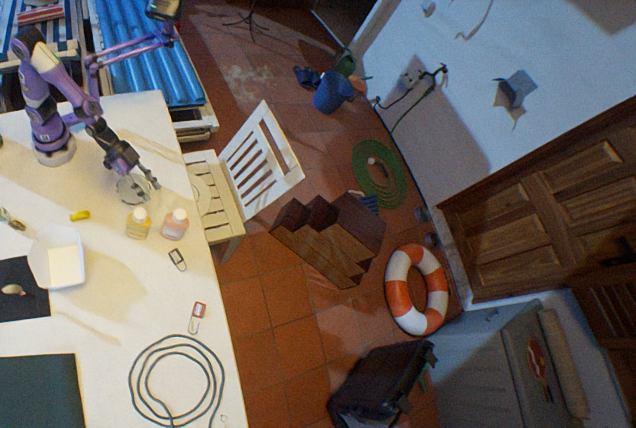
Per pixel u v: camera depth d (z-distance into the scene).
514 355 0.662
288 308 1.408
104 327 0.737
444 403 1.007
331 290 1.435
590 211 0.555
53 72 0.575
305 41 2.386
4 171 0.932
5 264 0.801
